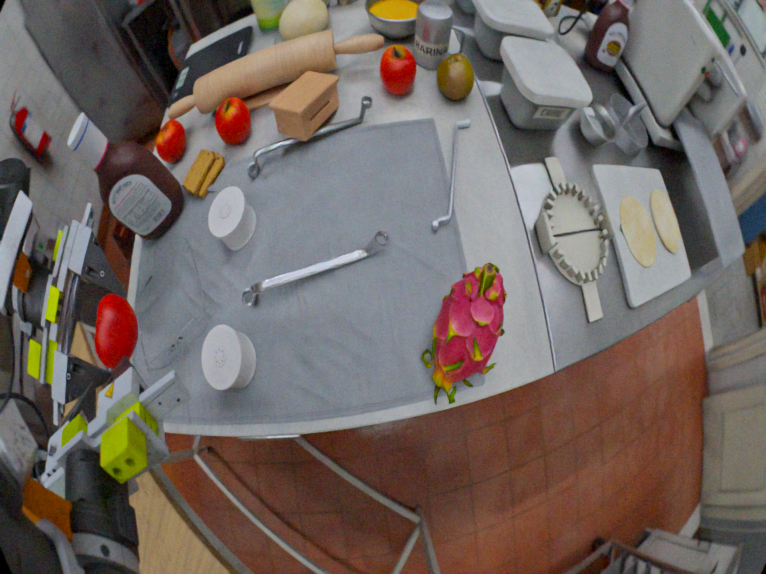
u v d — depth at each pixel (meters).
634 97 0.437
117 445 0.089
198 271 0.357
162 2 1.178
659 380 1.089
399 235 0.365
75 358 0.146
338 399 0.315
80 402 0.115
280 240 0.366
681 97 0.287
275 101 0.352
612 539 0.781
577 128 0.423
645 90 0.392
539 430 1.085
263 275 0.354
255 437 0.445
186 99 0.384
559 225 0.365
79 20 0.475
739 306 1.144
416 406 0.313
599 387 1.116
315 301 0.345
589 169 0.399
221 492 1.018
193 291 0.349
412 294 0.346
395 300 0.344
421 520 0.878
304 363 0.326
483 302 0.251
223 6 1.465
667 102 0.332
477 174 0.390
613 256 0.357
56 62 0.499
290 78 0.407
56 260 0.129
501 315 0.261
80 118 0.156
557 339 0.328
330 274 0.353
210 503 0.998
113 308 0.178
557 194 0.367
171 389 0.140
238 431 0.304
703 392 1.013
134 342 0.204
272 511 1.010
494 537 0.968
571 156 0.404
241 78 0.378
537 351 0.325
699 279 0.343
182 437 1.075
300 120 0.350
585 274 0.336
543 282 0.348
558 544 0.924
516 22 0.370
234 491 1.024
